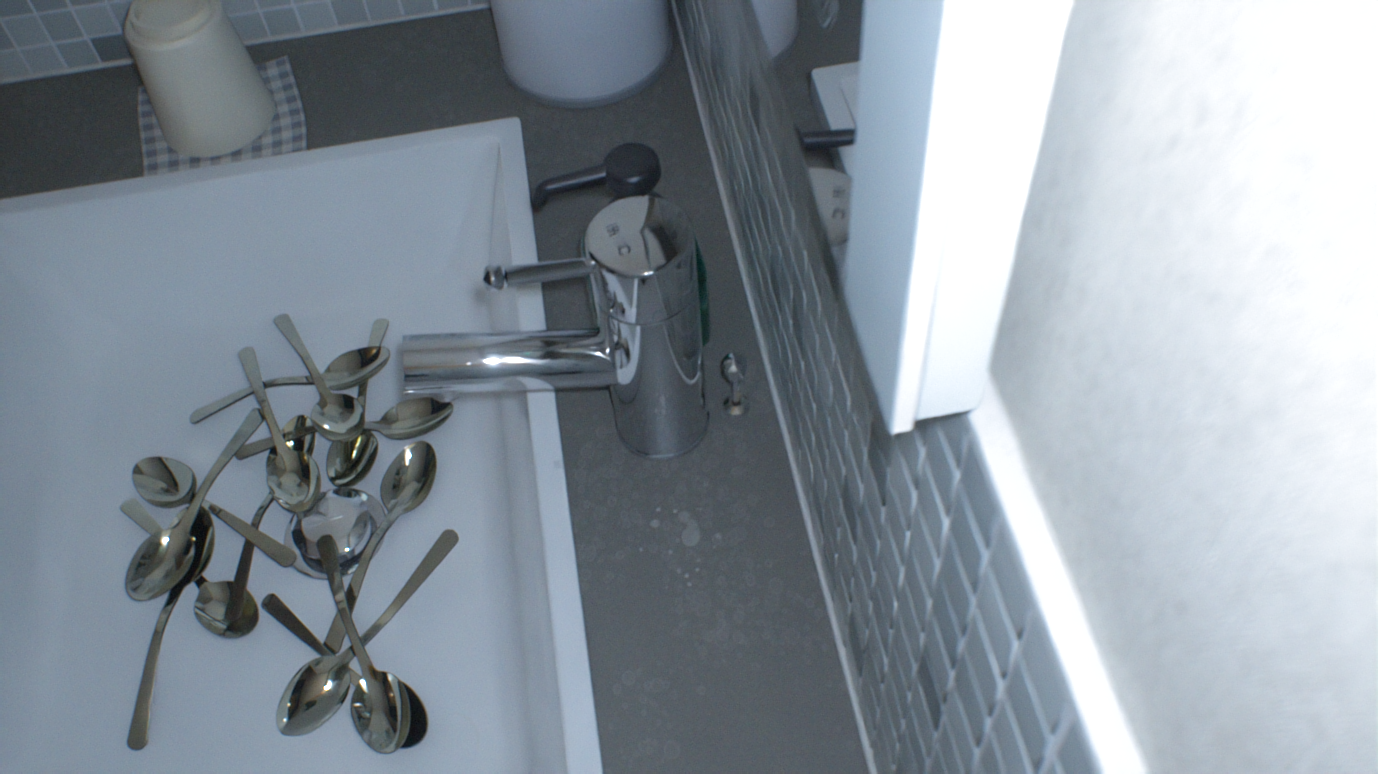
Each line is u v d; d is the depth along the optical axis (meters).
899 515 0.417
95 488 0.771
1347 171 0.154
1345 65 0.151
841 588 0.573
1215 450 0.201
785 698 0.587
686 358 0.613
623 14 0.802
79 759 0.666
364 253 0.839
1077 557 0.274
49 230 0.800
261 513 0.733
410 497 0.751
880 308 0.281
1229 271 0.187
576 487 0.665
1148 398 0.223
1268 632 0.193
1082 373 0.253
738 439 0.677
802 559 0.631
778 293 0.619
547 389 0.678
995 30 0.203
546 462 0.650
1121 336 0.230
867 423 0.447
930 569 0.384
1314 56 0.157
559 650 0.586
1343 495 0.166
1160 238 0.208
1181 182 0.197
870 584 0.495
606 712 0.589
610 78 0.835
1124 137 0.215
